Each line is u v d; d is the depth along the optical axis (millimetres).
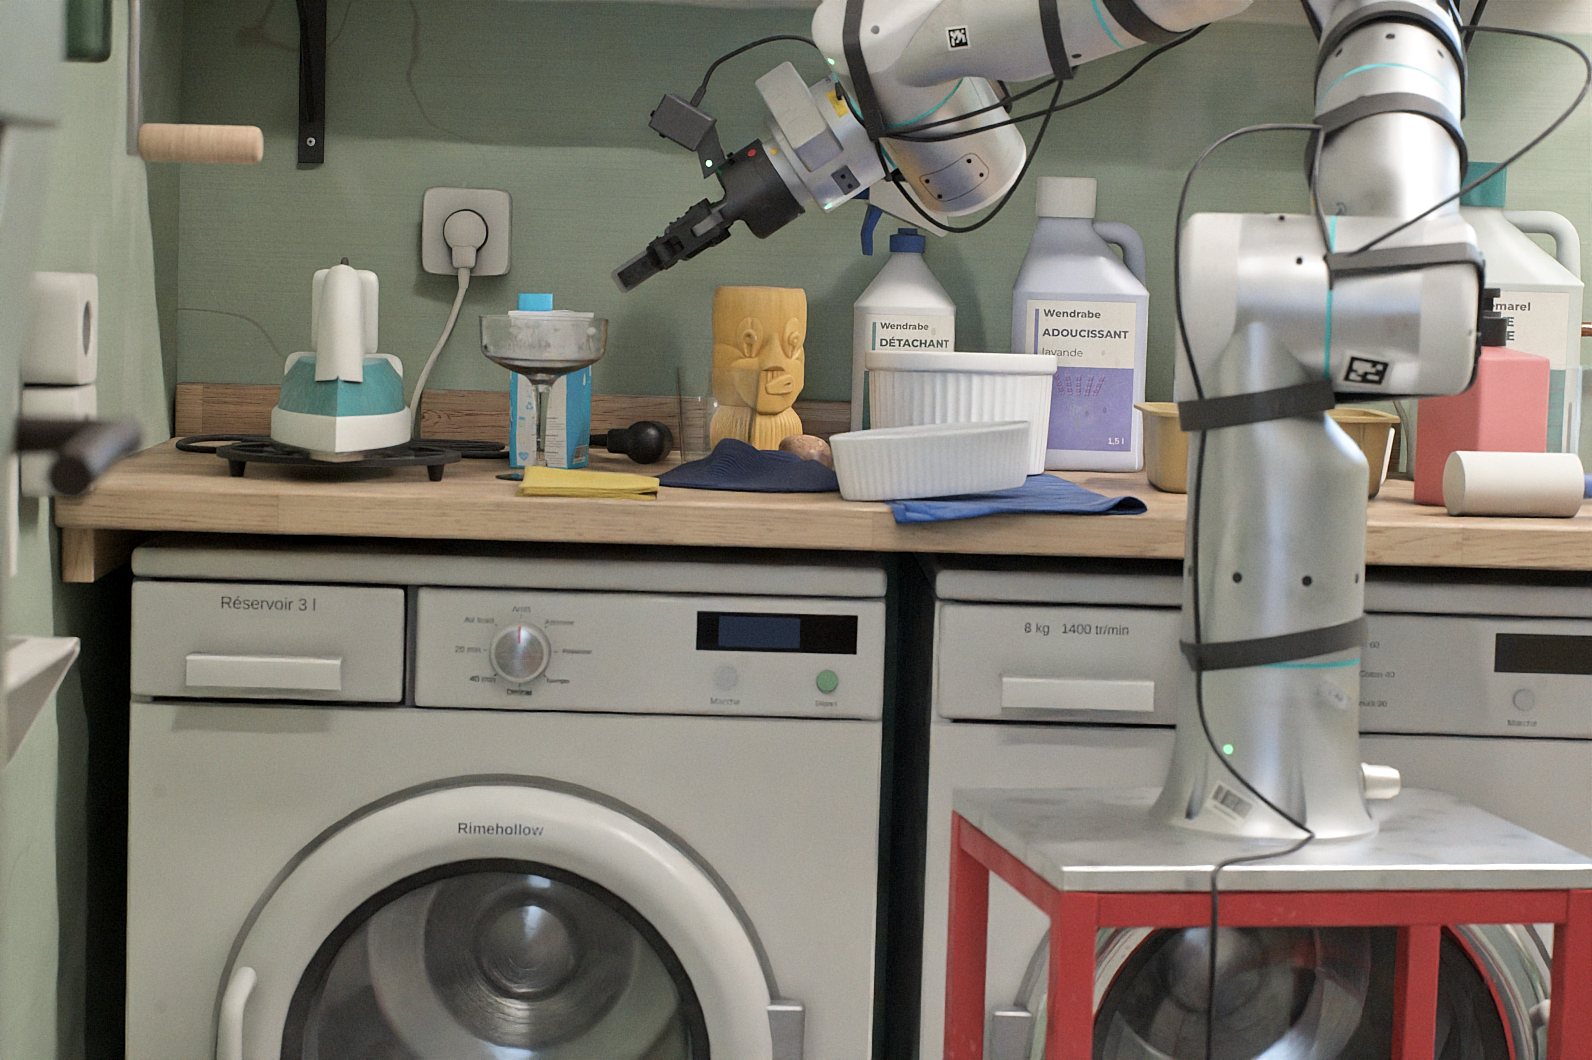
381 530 2663
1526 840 2377
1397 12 2508
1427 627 2734
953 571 2725
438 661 2719
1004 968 2755
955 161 2817
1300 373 2336
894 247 3147
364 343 2942
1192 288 2328
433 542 2820
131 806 2728
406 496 2661
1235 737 2348
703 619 2720
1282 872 2249
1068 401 3124
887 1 2739
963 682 2730
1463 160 2469
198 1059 2748
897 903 3135
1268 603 2334
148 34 3050
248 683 2686
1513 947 2720
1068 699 2706
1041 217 3141
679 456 3174
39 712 2201
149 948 2739
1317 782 2346
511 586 2719
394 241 3266
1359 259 2306
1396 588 2731
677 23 3253
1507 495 2742
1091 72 3266
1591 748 2749
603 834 2697
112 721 2965
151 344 3124
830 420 3253
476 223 3204
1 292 1196
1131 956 2717
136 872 2733
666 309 3280
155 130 2401
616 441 3059
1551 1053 2313
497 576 2714
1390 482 3118
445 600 2715
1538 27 3272
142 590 2703
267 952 2698
